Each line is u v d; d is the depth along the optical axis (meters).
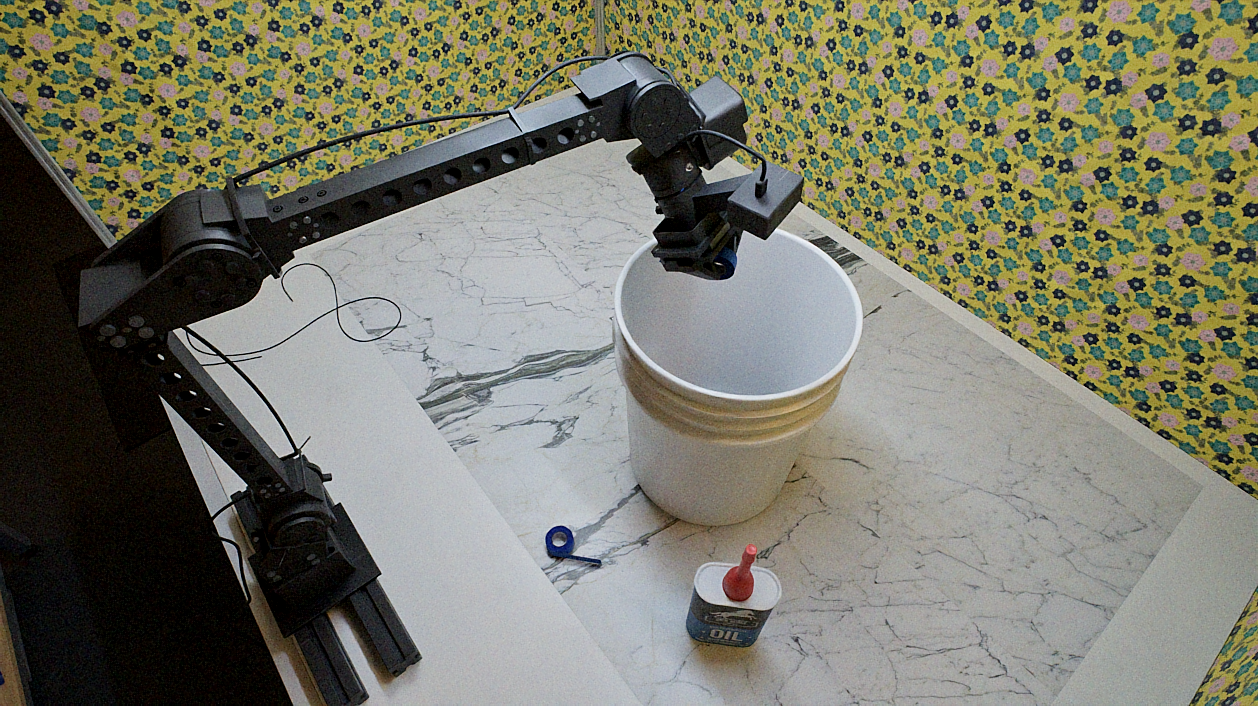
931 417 1.124
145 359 0.566
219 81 1.262
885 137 1.245
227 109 1.302
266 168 0.523
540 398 1.140
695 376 1.121
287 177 1.466
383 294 1.299
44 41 1.060
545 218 1.456
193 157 1.315
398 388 1.151
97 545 1.837
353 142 1.517
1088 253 1.053
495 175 0.577
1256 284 0.892
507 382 1.162
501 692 0.841
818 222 1.460
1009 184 1.100
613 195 1.513
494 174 0.576
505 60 1.644
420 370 1.177
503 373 1.175
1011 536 0.985
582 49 1.776
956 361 1.205
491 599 0.917
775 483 0.927
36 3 1.026
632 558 0.957
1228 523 1.002
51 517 1.889
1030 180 1.069
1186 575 0.949
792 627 0.897
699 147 0.665
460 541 0.971
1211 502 1.025
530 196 1.507
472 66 1.595
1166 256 0.964
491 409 1.124
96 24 1.090
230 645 1.672
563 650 0.875
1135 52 0.872
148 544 1.842
